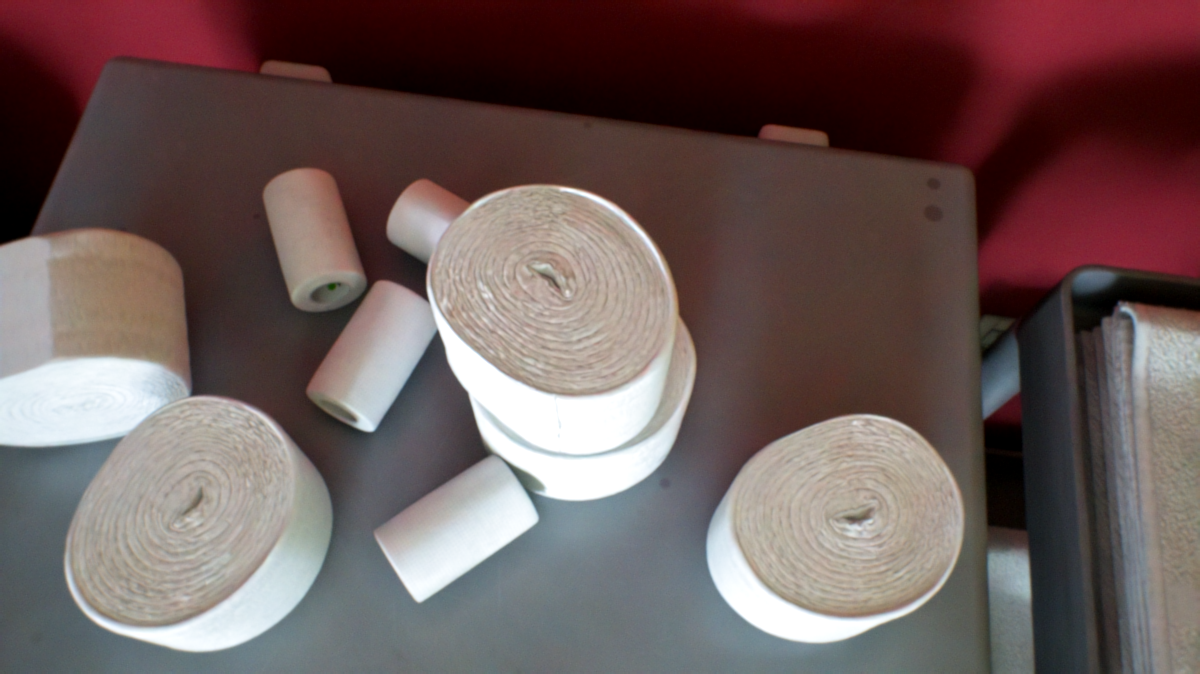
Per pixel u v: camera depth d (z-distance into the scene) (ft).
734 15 2.297
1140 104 2.390
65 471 1.743
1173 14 2.118
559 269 1.395
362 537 1.712
